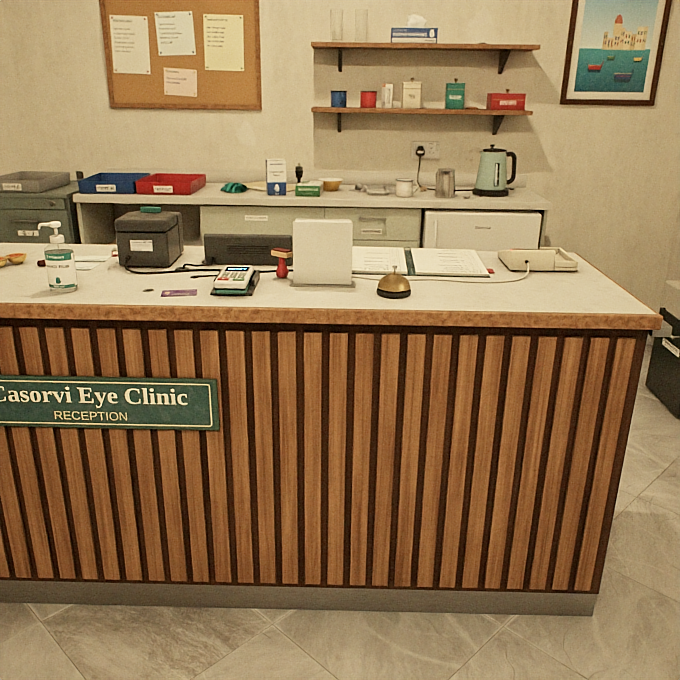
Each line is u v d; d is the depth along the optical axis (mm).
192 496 1764
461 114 3326
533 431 1677
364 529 1791
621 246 3765
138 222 1828
